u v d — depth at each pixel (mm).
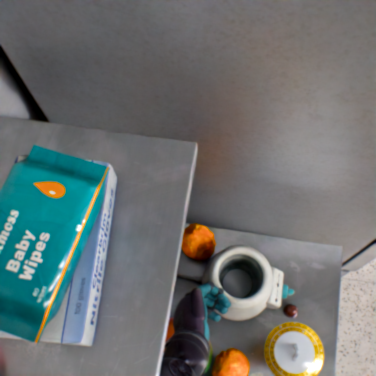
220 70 589
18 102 787
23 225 480
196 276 986
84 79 659
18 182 496
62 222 481
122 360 537
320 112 642
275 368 847
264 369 925
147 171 611
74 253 481
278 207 1024
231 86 618
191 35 535
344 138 698
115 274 568
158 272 568
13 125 636
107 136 628
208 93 642
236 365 858
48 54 615
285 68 564
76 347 542
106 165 549
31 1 524
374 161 752
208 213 1142
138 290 562
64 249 474
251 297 845
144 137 626
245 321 955
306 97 614
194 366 625
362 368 1764
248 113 675
